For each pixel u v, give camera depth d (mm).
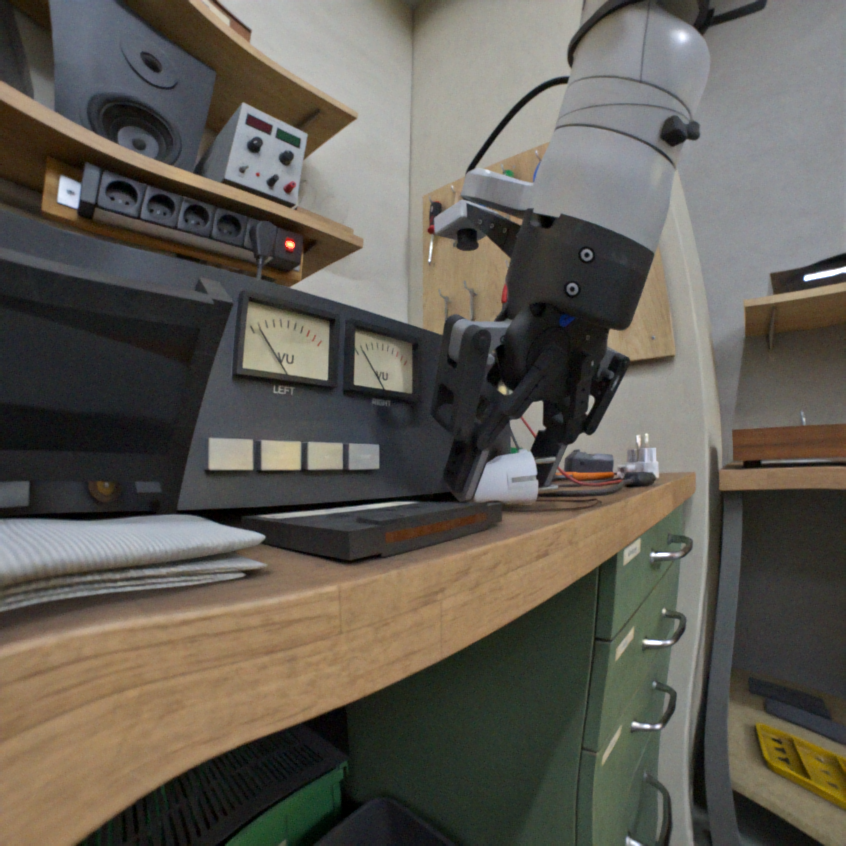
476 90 1109
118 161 404
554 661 390
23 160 398
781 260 1061
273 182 567
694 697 746
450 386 214
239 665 82
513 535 176
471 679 454
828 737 766
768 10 1112
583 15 162
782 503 1044
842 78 995
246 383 190
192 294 105
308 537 136
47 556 61
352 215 1092
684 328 739
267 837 431
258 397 195
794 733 770
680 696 673
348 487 233
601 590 370
